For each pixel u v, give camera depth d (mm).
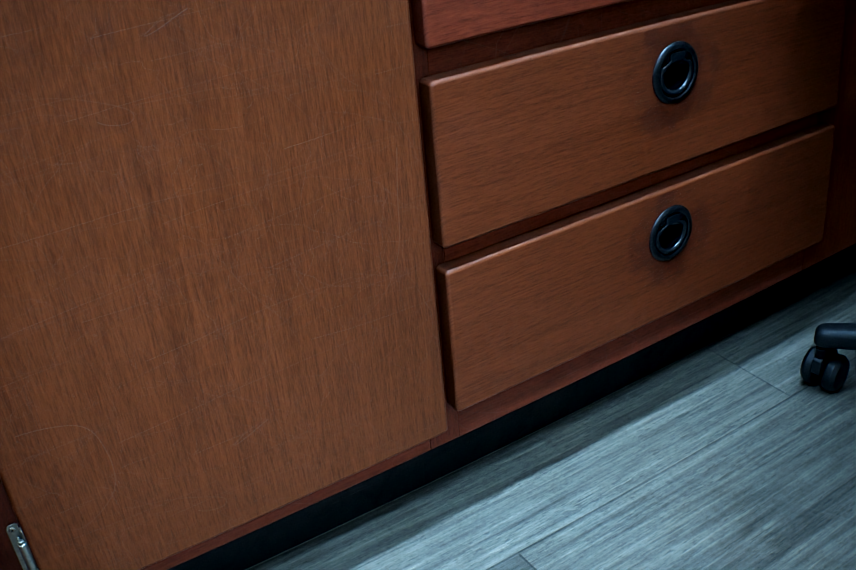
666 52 936
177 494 826
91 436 759
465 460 1128
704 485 1061
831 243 1275
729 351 1286
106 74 657
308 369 852
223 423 824
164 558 845
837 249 1290
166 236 730
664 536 999
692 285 1104
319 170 781
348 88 766
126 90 669
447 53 828
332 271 826
